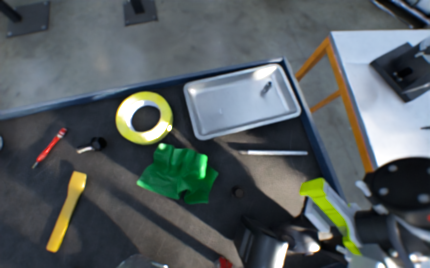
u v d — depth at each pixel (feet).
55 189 1.106
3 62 4.687
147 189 1.115
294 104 1.190
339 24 5.218
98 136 1.210
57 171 1.138
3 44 4.863
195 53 4.827
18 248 1.006
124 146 1.192
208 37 4.993
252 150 1.167
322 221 0.758
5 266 0.977
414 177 0.471
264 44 4.949
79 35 4.969
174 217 1.070
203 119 1.218
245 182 1.135
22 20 5.074
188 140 1.210
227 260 0.996
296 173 1.155
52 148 1.181
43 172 1.135
